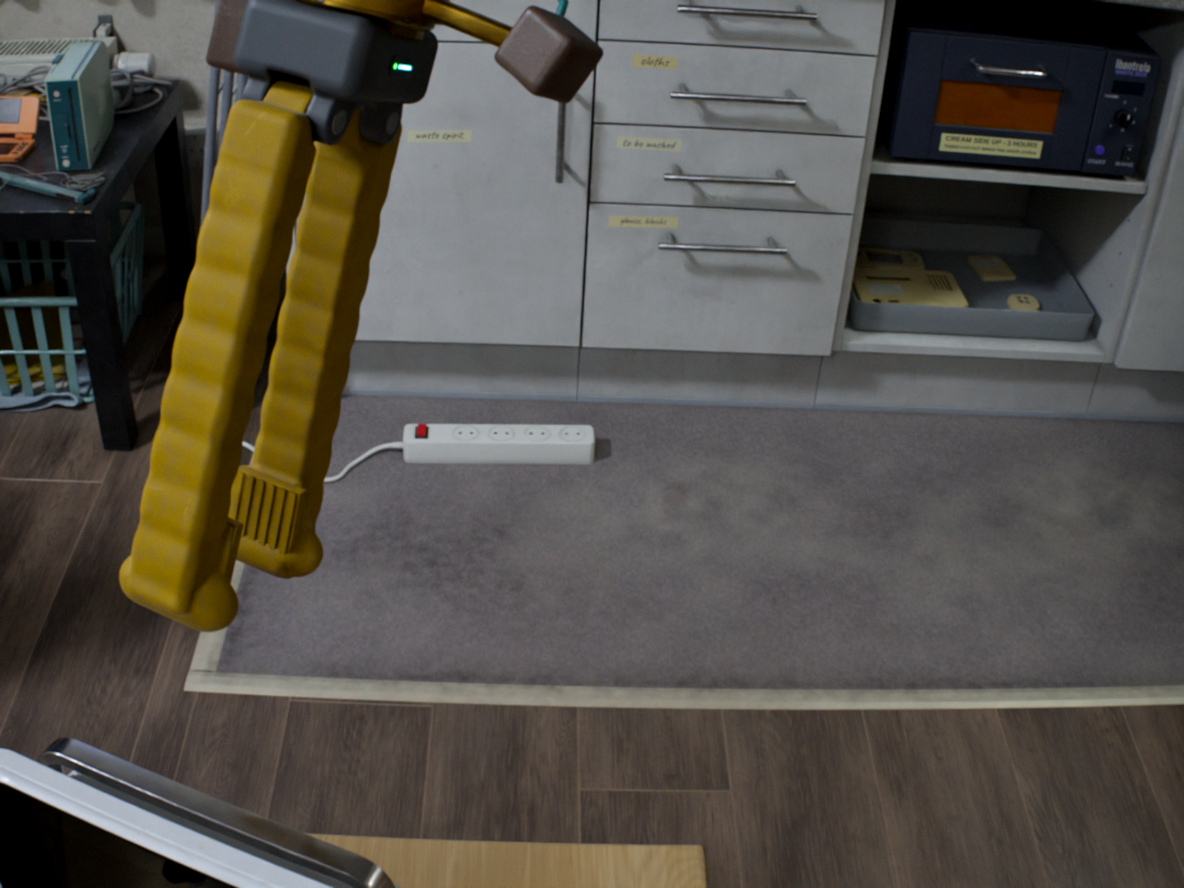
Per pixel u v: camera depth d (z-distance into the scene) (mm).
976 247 2561
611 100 1991
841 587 2017
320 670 1830
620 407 2378
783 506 2171
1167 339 2243
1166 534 2149
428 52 496
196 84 2557
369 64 453
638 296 2191
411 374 2352
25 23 2464
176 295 2604
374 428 2295
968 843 1627
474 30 453
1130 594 2023
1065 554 2098
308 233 529
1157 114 2061
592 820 1644
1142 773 1723
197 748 1701
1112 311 2256
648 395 2383
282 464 560
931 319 2282
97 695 1763
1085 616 1979
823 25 1921
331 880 559
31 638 1841
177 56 2521
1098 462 2308
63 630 1859
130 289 2479
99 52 2089
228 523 504
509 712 1786
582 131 2020
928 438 2344
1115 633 1950
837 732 1778
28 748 1676
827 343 2246
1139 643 1933
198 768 1674
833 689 1843
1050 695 1838
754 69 1962
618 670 1859
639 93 1985
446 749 1728
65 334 2207
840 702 1820
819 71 1964
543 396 2380
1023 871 1591
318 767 1690
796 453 2290
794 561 2062
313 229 528
